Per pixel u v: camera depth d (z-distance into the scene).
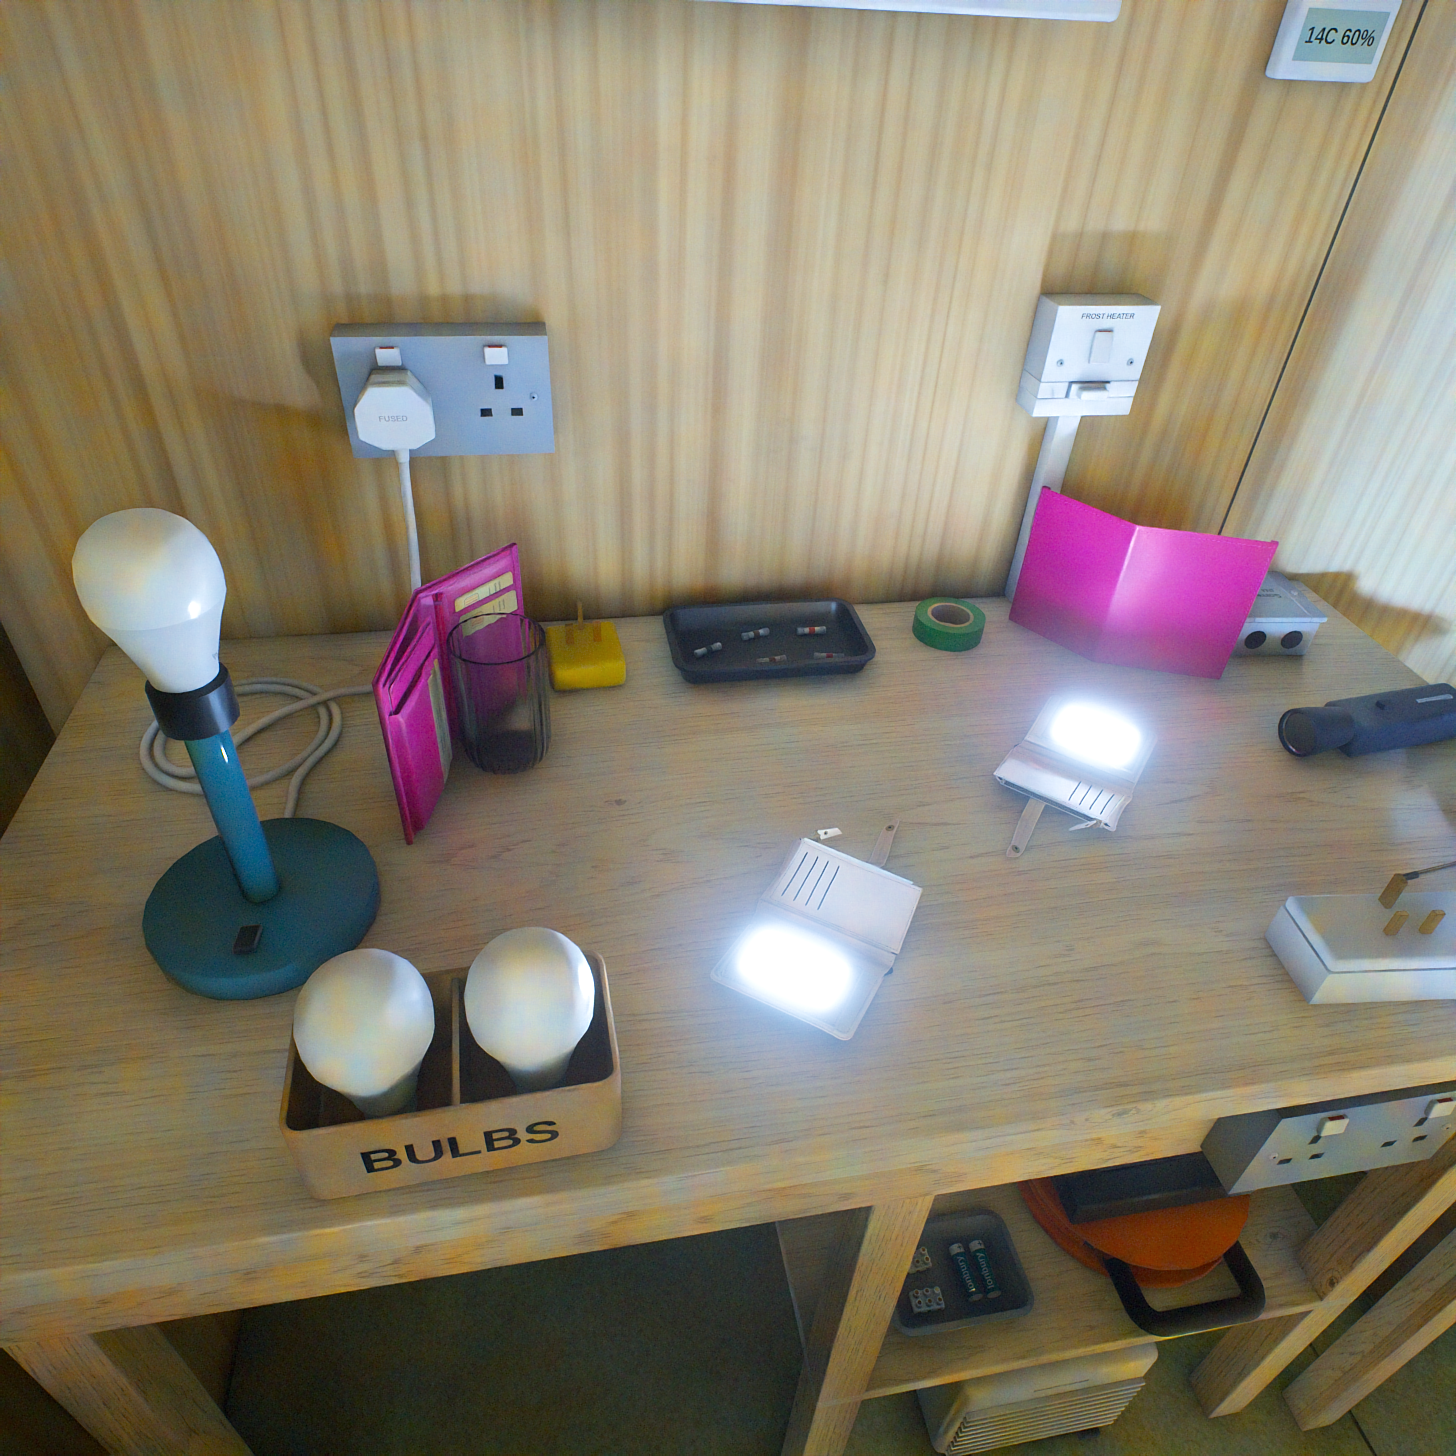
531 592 0.853
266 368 0.704
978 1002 0.569
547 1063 0.455
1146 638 0.836
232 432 0.727
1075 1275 0.963
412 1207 0.462
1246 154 0.735
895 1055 0.539
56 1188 0.461
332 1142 0.432
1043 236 0.746
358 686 0.763
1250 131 0.726
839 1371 0.830
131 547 0.424
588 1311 1.212
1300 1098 0.551
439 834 0.656
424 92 0.622
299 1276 0.532
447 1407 1.125
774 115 0.664
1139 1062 0.542
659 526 0.836
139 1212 0.454
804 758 0.736
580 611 0.801
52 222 0.628
